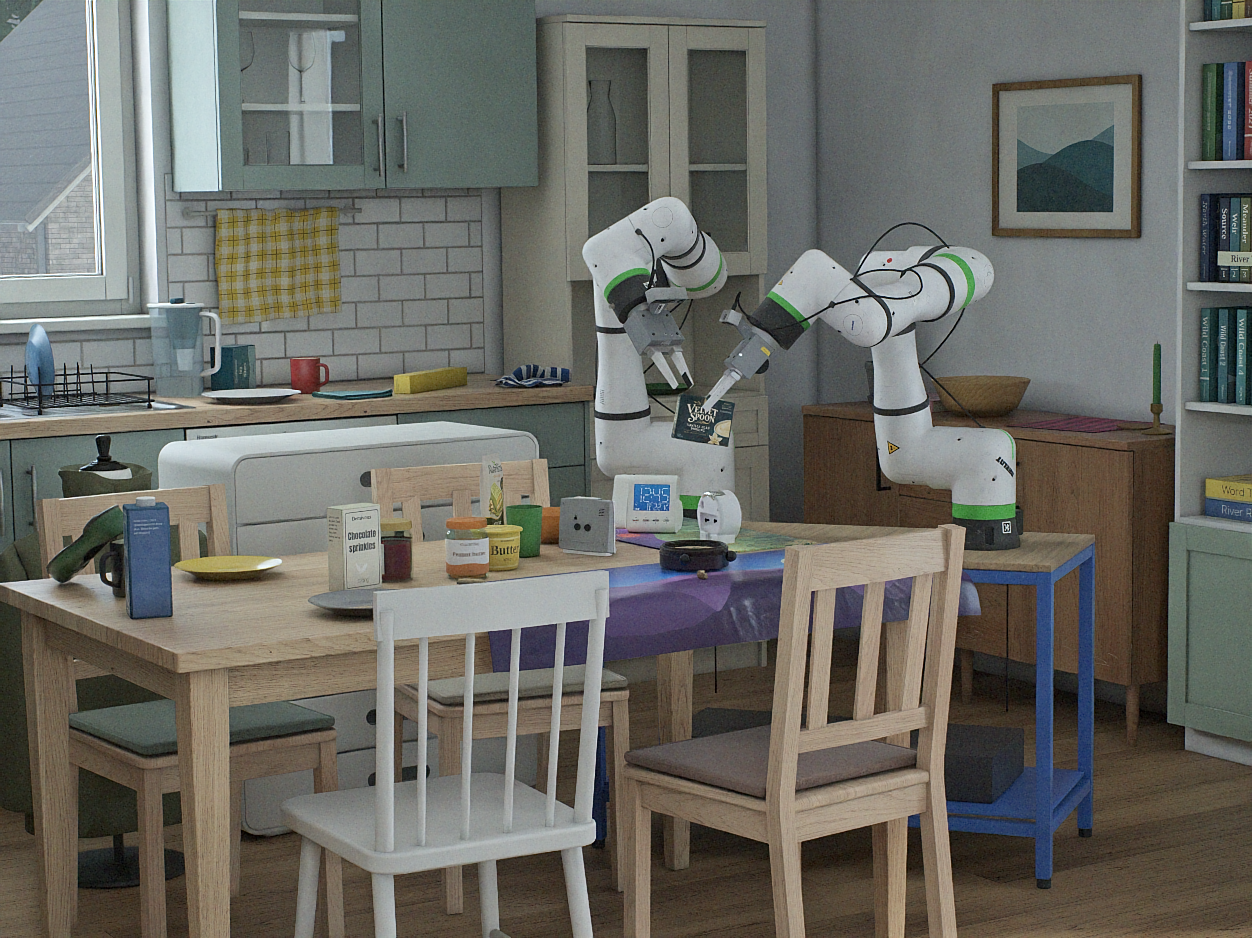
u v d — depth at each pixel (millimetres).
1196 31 6205
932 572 4306
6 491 6083
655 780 4411
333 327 7172
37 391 6429
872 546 4198
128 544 4160
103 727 4751
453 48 6922
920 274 5039
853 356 7948
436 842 3859
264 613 4215
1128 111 6819
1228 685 6200
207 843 3951
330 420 6529
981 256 5197
